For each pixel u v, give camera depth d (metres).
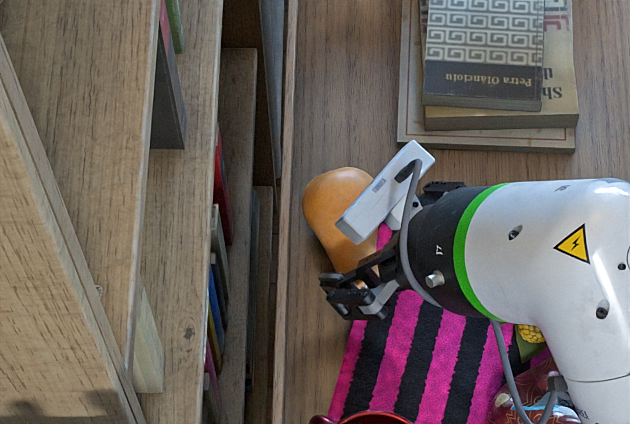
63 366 0.618
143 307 0.958
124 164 0.781
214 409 1.464
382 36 1.366
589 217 0.926
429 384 1.199
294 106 1.312
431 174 1.296
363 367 1.207
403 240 1.065
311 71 1.350
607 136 1.308
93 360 0.611
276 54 2.236
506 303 0.997
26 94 0.802
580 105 1.324
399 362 1.209
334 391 1.198
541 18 1.304
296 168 1.303
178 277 1.101
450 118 1.284
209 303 1.449
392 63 1.351
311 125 1.323
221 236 1.523
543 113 1.280
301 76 1.348
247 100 1.748
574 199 0.939
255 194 2.025
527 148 1.298
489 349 1.213
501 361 1.105
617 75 1.337
